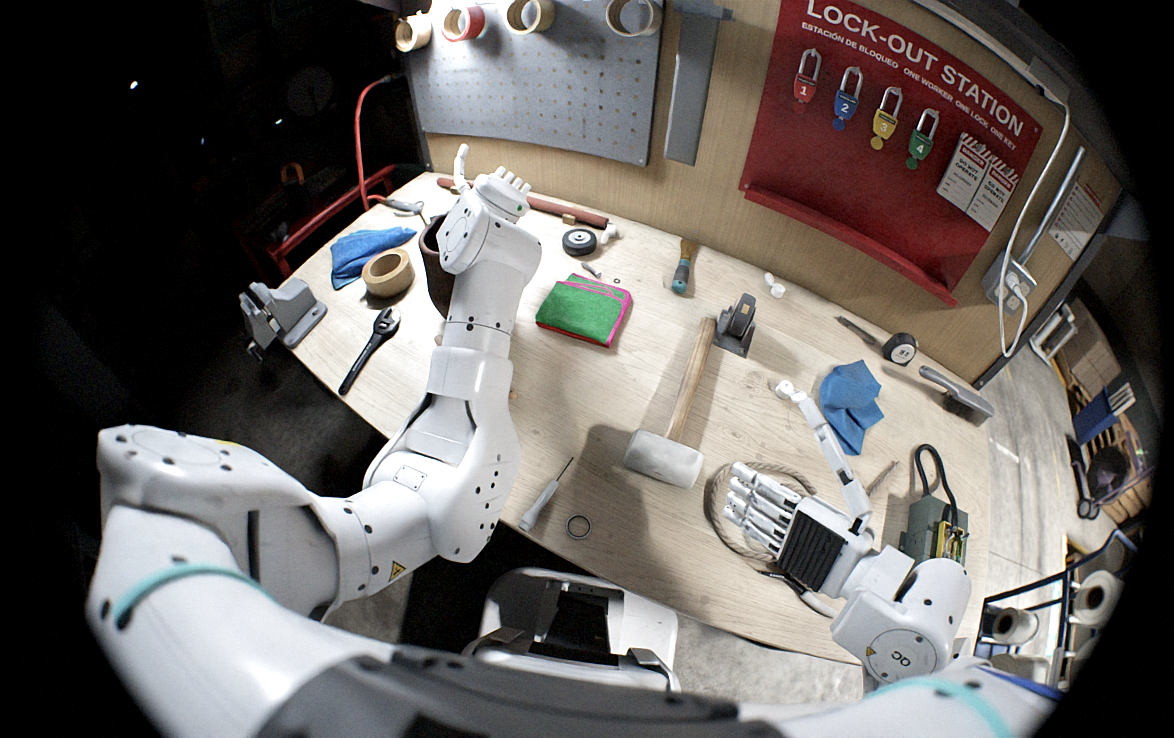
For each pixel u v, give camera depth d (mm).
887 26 269
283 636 55
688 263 753
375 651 85
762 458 524
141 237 3625
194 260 2209
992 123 254
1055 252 280
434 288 570
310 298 650
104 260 1920
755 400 584
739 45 445
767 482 336
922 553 366
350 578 195
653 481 504
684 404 540
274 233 936
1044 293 345
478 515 320
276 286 2045
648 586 419
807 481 491
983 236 401
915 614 151
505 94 709
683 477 462
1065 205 212
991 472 1330
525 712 62
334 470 1343
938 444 527
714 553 444
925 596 164
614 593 976
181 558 52
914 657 136
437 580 1139
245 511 123
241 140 4064
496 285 377
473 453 325
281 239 918
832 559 256
